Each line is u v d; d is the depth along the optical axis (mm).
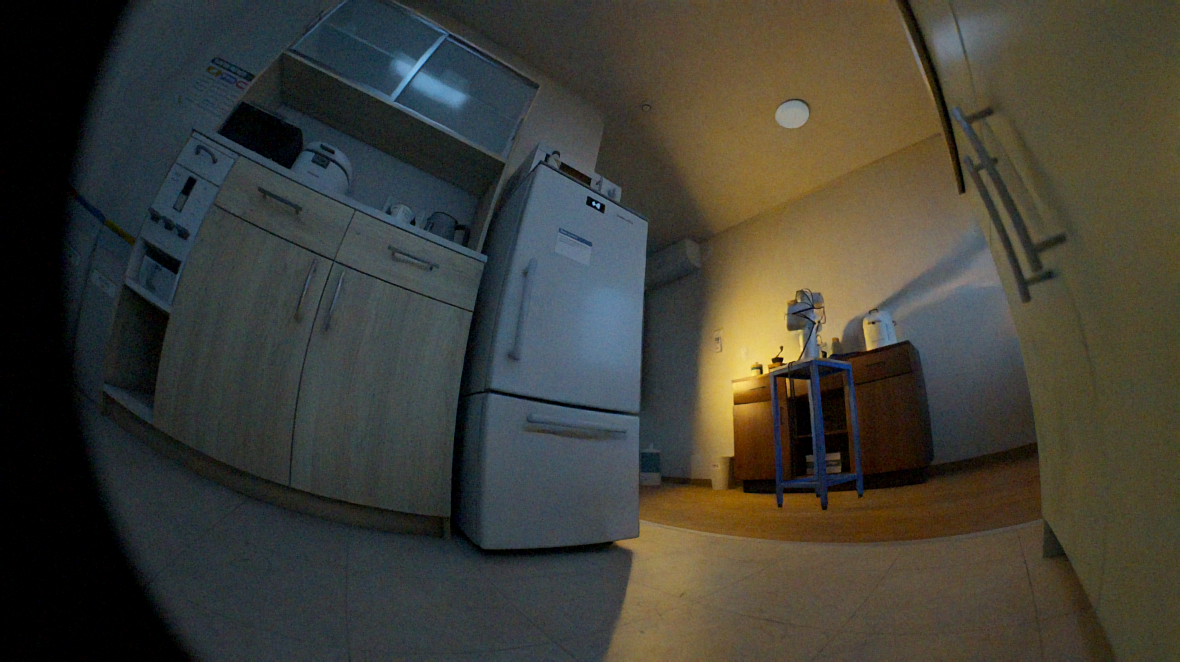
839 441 2335
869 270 2638
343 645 128
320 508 460
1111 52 64
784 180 3151
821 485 1454
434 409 795
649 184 3187
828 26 1809
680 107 2434
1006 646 172
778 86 2259
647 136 2676
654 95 2330
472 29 1667
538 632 352
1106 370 158
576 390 982
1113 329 142
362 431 616
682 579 667
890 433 1780
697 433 3216
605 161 2900
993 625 229
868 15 1697
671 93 2320
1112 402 146
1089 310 183
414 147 1180
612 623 426
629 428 1075
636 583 630
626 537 914
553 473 836
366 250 752
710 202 3438
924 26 352
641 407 3824
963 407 1853
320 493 459
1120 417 131
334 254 670
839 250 2874
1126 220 104
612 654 325
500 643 292
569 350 1008
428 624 272
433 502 691
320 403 547
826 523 1133
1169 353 73
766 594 556
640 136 2673
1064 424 279
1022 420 1550
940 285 2217
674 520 1390
